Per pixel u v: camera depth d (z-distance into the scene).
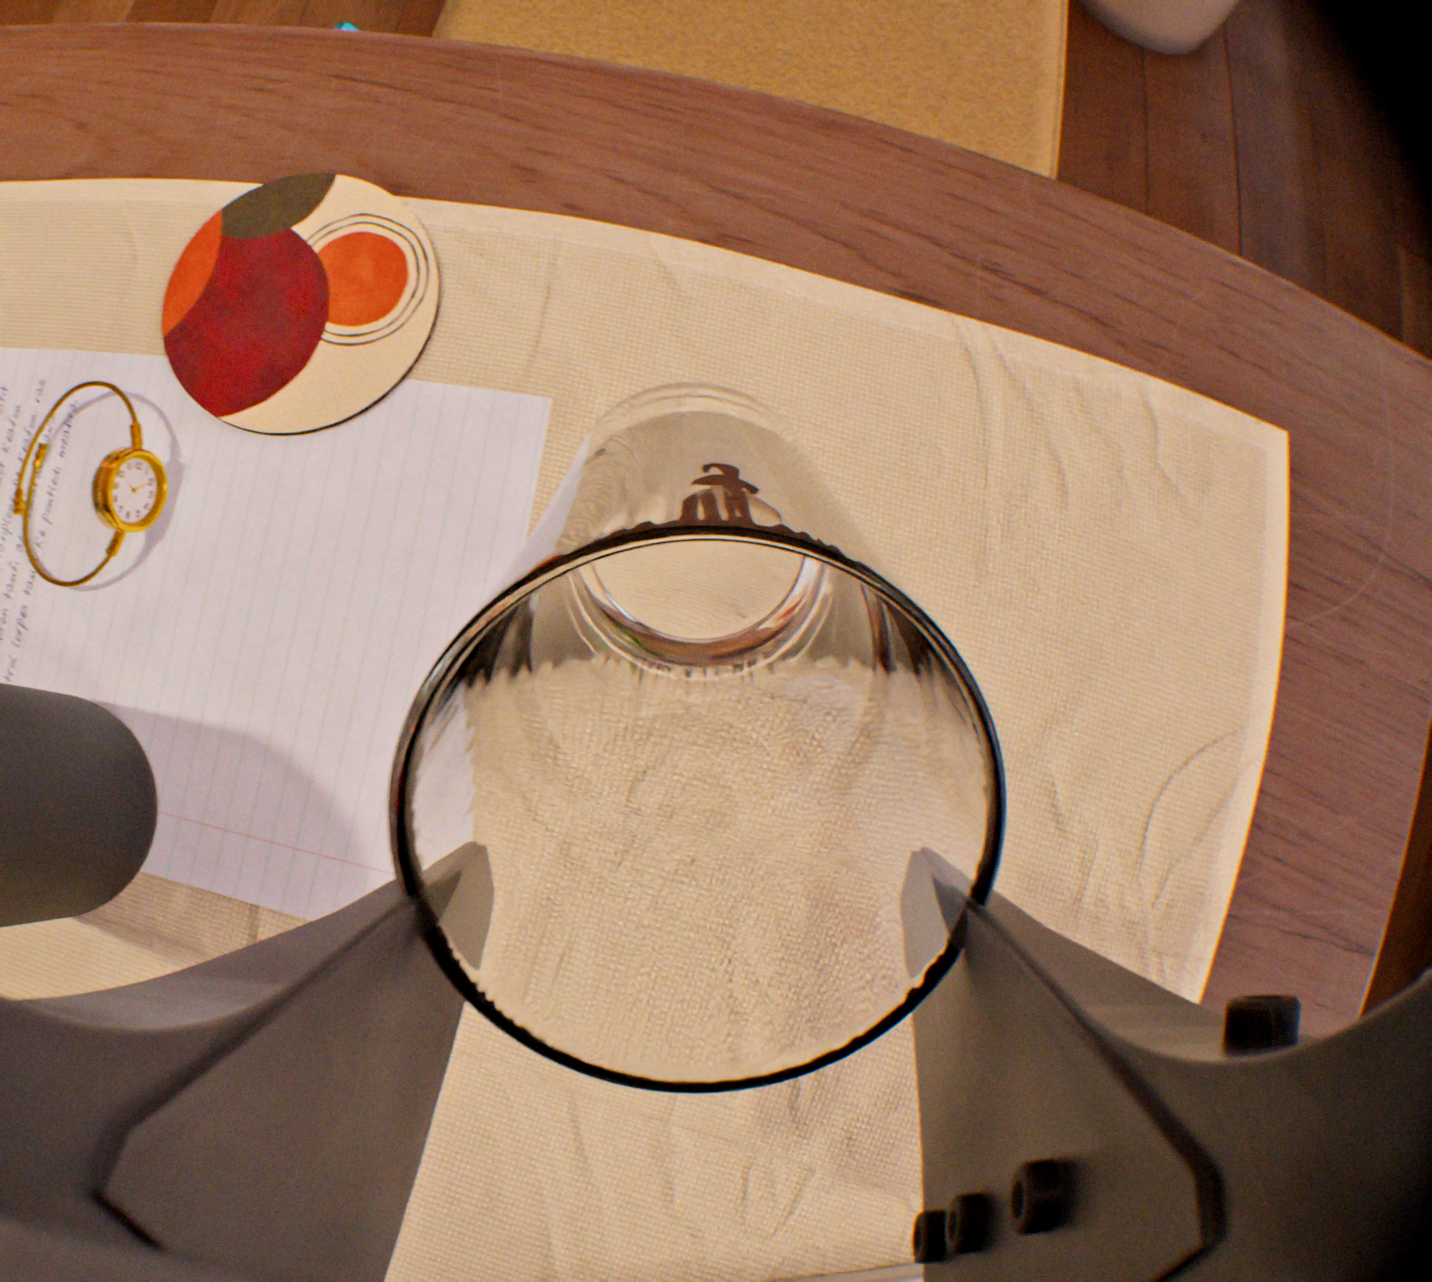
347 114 0.363
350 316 0.351
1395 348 0.215
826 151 0.301
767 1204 0.288
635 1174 0.304
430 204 0.348
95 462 0.386
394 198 0.349
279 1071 0.088
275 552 0.359
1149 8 0.749
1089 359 0.266
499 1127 0.320
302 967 0.097
